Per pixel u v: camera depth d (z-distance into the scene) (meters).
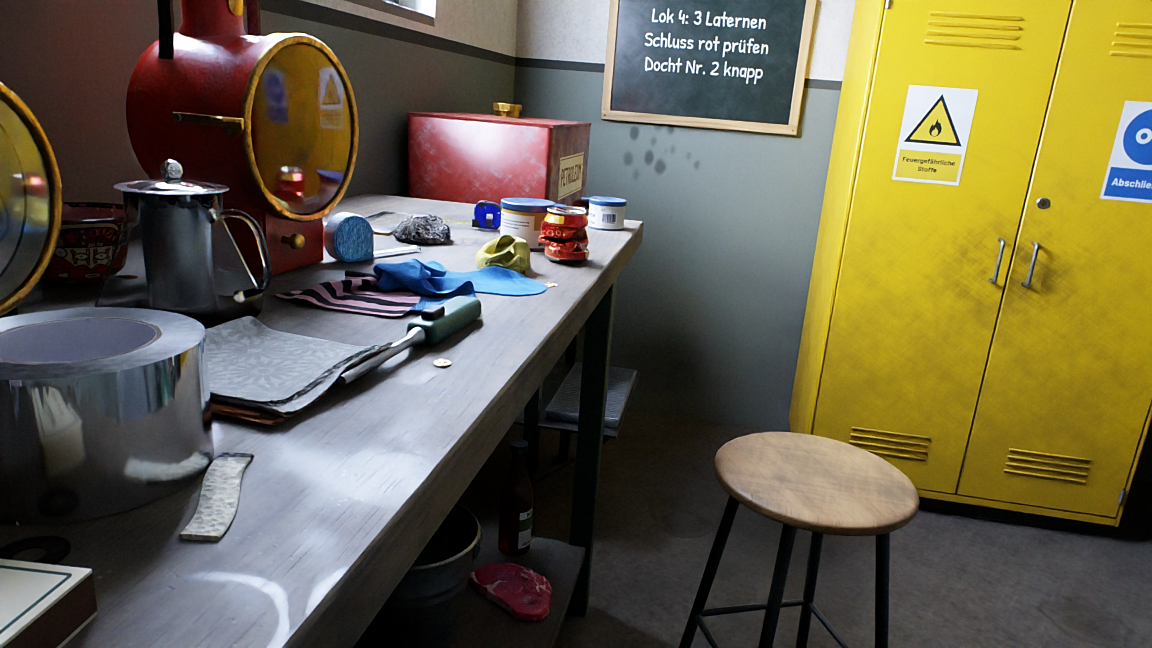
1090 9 1.857
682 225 2.679
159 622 0.316
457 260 1.042
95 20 0.908
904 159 2.020
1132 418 2.097
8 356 0.414
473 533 1.340
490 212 1.277
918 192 2.038
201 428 0.429
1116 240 1.984
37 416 0.359
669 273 2.733
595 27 2.552
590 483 1.616
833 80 2.467
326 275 0.904
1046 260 2.027
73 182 0.906
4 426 0.357
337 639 0.352
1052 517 2.261
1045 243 2.016
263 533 0.383
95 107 0.924
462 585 1.289
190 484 0.423
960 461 2.214
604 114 2.599
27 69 0.829
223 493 0.411
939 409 2.184
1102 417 2.110
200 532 0.374
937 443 2.211
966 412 2.173
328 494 0.424
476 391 0.588
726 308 2.731
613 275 1.167
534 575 1.518
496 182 1.749
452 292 0.863
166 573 0.347
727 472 1.228
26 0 0.818
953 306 2.101
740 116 2.535
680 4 2.475
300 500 0.416
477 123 1.720
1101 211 1.972
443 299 0.831
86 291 0.764
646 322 2.797
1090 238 1.994
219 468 0.436
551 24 2.575
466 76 2.175
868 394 2.208
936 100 1.969
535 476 1.947
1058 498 2.192
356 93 1.556
